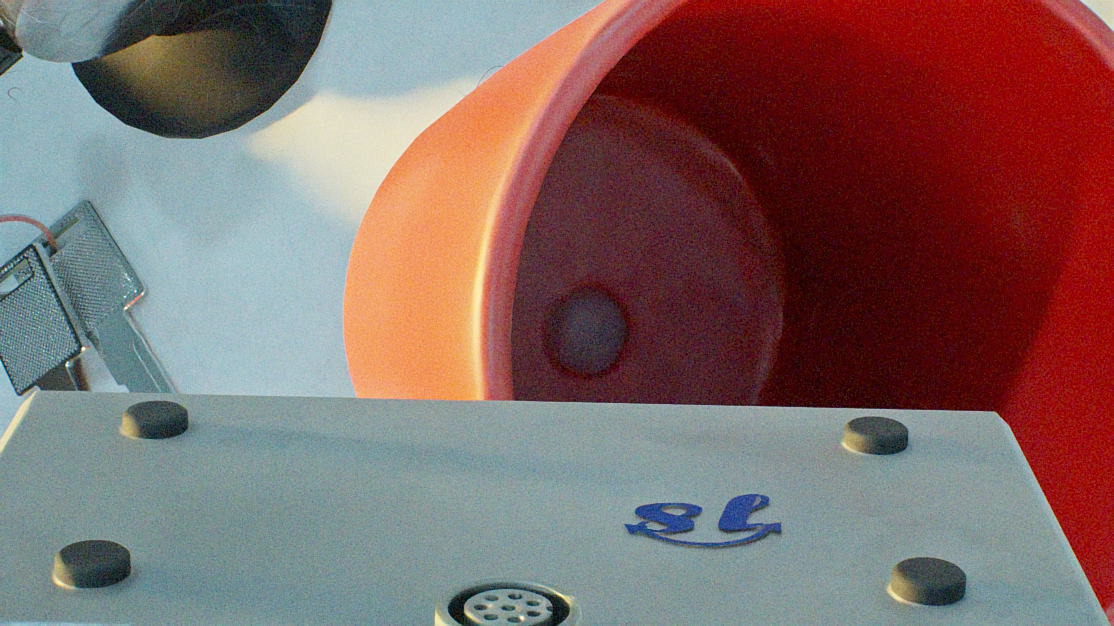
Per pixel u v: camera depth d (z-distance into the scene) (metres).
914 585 0.192
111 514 0.204
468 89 0.517
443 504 0.209
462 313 0.278
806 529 0.206
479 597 0.156
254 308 0.534
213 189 0.541
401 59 0.524
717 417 0.231
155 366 0.539
